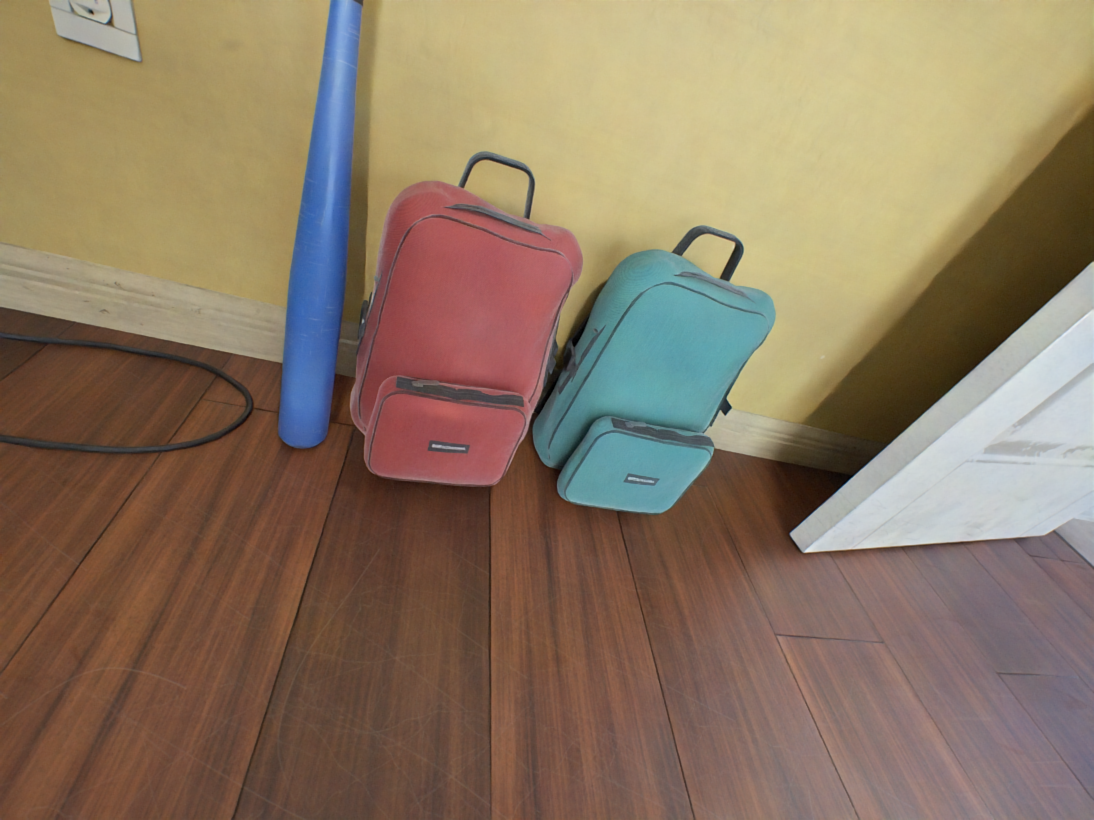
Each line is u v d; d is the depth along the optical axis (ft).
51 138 1.674
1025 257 2.284
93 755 1.108
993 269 2.314
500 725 1.427
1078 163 2.008
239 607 1.443
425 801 1.238
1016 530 3.104
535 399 2.051
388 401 1.622
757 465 2.954
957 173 1.997
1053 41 1.713
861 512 2.226
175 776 1.126
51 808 1.027
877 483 2.101
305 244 1.549
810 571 2.377
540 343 1.826
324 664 1.401
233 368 2.173
